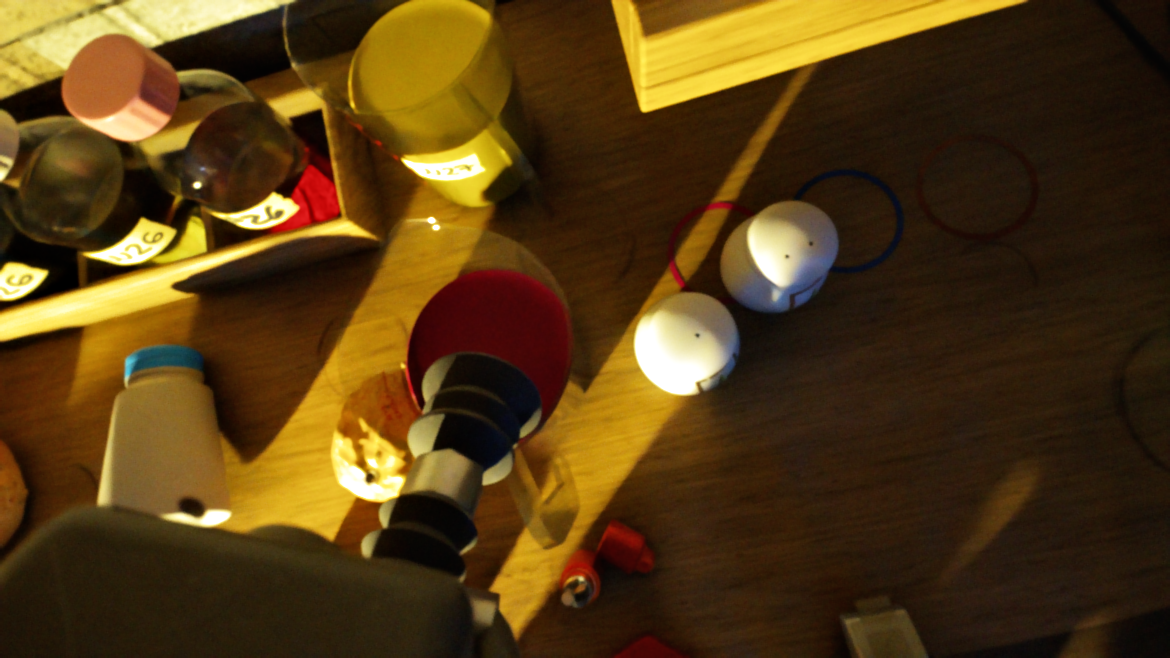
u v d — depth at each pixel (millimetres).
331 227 312
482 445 91
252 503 339
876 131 323
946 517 288
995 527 285
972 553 284
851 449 299
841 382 305
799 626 290
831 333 309
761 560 297
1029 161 309
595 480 314
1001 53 320
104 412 362
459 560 77
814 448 301
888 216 315
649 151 339
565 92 353
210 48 371
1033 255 302
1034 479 286
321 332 350
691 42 149
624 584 304
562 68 355
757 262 249
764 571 296
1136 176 300
